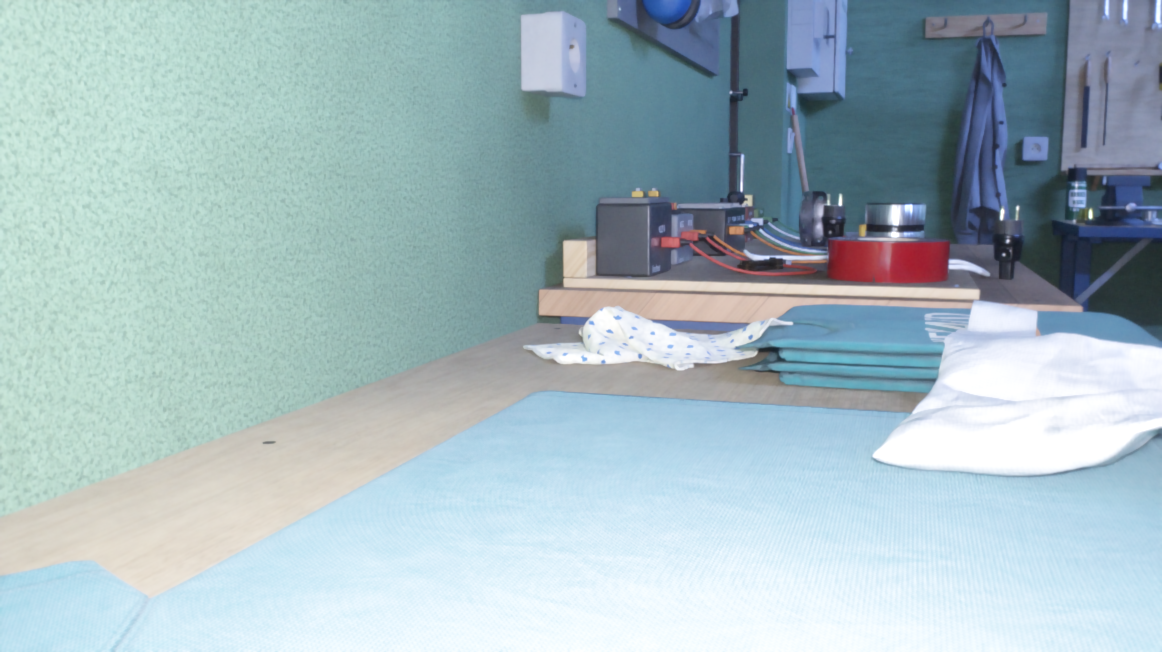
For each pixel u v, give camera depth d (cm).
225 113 65.9
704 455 59.8
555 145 126.8
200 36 63.2
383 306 87.0
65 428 54.2
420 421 70.7
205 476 57.1
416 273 92.6
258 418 70.7
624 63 154.9
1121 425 51.0
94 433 56.2
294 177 73.6
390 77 86.4
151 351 60.3
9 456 50.8
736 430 65.9
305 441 65.1
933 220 405.8
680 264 144.8
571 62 118.8
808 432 65.3
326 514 49.1
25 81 50.7
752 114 344.2
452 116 98.3
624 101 155.8
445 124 97.0
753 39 340.7
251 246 69.2
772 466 57.4
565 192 131.2
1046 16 381.5
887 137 406.8
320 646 34.8
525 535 46.1
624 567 42.2
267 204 70.7
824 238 184.2
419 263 93.1
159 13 59.6
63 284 53.7
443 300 98.2
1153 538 45.1
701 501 51.0
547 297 122.0
